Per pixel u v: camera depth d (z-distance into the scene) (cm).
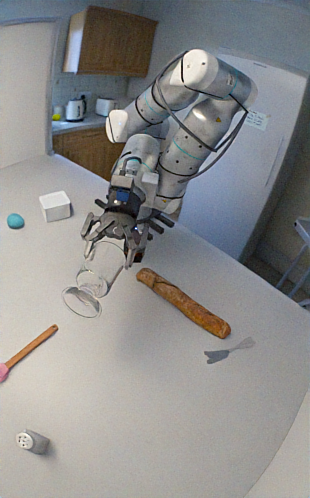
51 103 119.0
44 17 67.0
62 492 24.8
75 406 43.0
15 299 60.8
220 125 45.3
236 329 65.3
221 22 123.5
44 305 61.7
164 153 57.4
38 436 31.3
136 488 29.3
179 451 37.8
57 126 165.1
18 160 130.3
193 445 39.1
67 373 48.8
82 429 39.0
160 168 59.4
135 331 61.0
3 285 63.3
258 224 151.8
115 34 147.7
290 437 36.7
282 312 72.1
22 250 75.6
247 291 77.5
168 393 49.1
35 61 91.6
